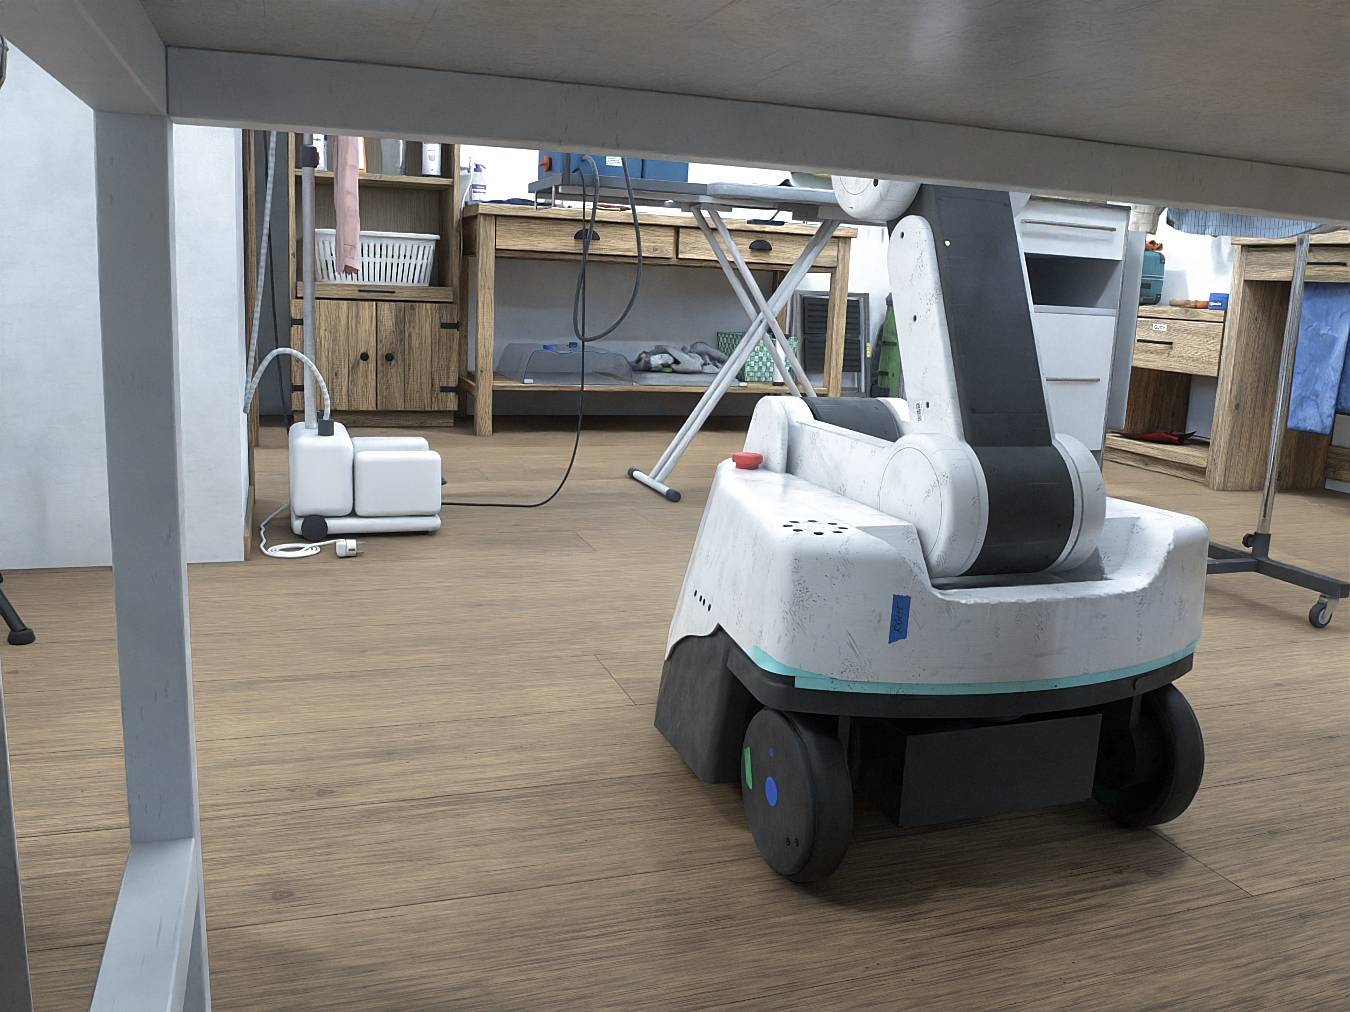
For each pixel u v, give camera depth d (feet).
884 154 2.728
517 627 6.497
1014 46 1.888
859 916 3.630
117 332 2.252
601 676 5.756
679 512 9.988
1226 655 6.548
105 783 4.283
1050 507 3.788
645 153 2.555
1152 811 4.162
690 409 17.420
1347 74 1.922
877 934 3.529
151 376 2.289
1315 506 11.851
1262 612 7.527
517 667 5.829
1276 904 3.779
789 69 2.198
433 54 2.198
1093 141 2.919
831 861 3.611
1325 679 6.178
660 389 14.899
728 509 4.248
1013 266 4.031
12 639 5.752
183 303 7.214
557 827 4.139
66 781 4.278
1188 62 1.921
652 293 16.845
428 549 8.230
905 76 2.206
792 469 4.771
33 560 7.203
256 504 9.500
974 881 3.878
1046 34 1.787
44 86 6.697
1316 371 11.453
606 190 9.820
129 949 2.069
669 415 17.304
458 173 14.169
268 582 7.168
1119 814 4.332
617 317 16.735
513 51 2.140
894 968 3.350
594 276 16.494
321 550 8.051
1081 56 1.932
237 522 7.598
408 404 14.458
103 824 3.966
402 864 3.819
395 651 5.982
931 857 4.036
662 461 11.133
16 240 6.811
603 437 14.542
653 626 6.638
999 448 3.824
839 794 3.561
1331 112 2.291
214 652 5.819
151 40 1.952
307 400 8.532
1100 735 4.337
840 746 3.639
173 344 2.307
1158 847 4.167
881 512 3.965
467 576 7.544
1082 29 1.739
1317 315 11.412
